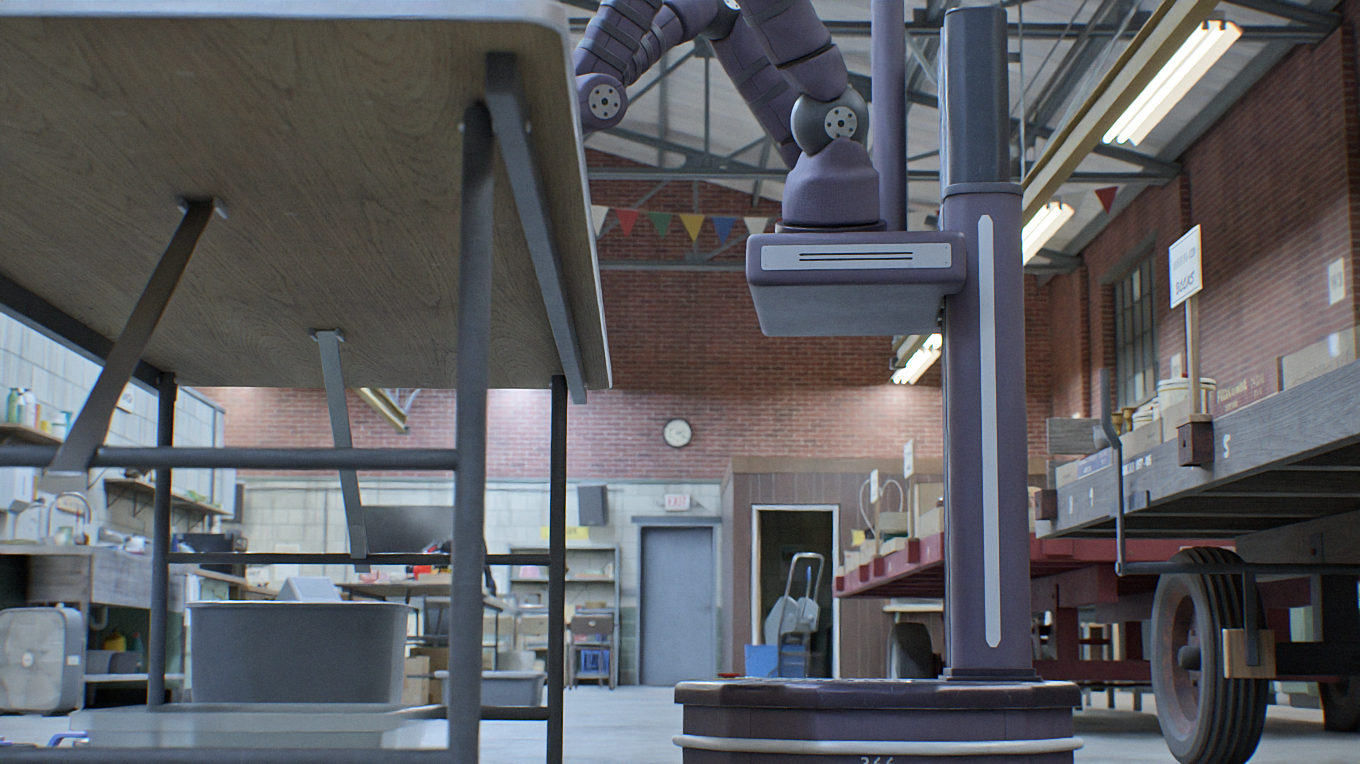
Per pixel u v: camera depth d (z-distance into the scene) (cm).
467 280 147.7
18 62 141.7
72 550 1022.9
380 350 271.4
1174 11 678.2
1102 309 2204.4
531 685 1034.4
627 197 2499.2
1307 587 774.0
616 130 2317.2
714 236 2493.8
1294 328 1542.6
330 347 257.1
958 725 257.8
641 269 2306.8
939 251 271.6
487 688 1035.1
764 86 310.3
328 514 2429.4
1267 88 1614.5
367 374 294.0
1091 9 1601.4
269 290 228.0
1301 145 1529.3
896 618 2095.7
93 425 147.3
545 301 216.4
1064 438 592.8
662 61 2012.8
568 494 2439.8
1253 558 562.2
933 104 1879.7
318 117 155.6
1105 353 2196.8
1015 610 272.9
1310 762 555.8
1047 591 841.0
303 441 2442.6
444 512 2424.3
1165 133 1842.4
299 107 152.8
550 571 285.7
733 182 2474.2
